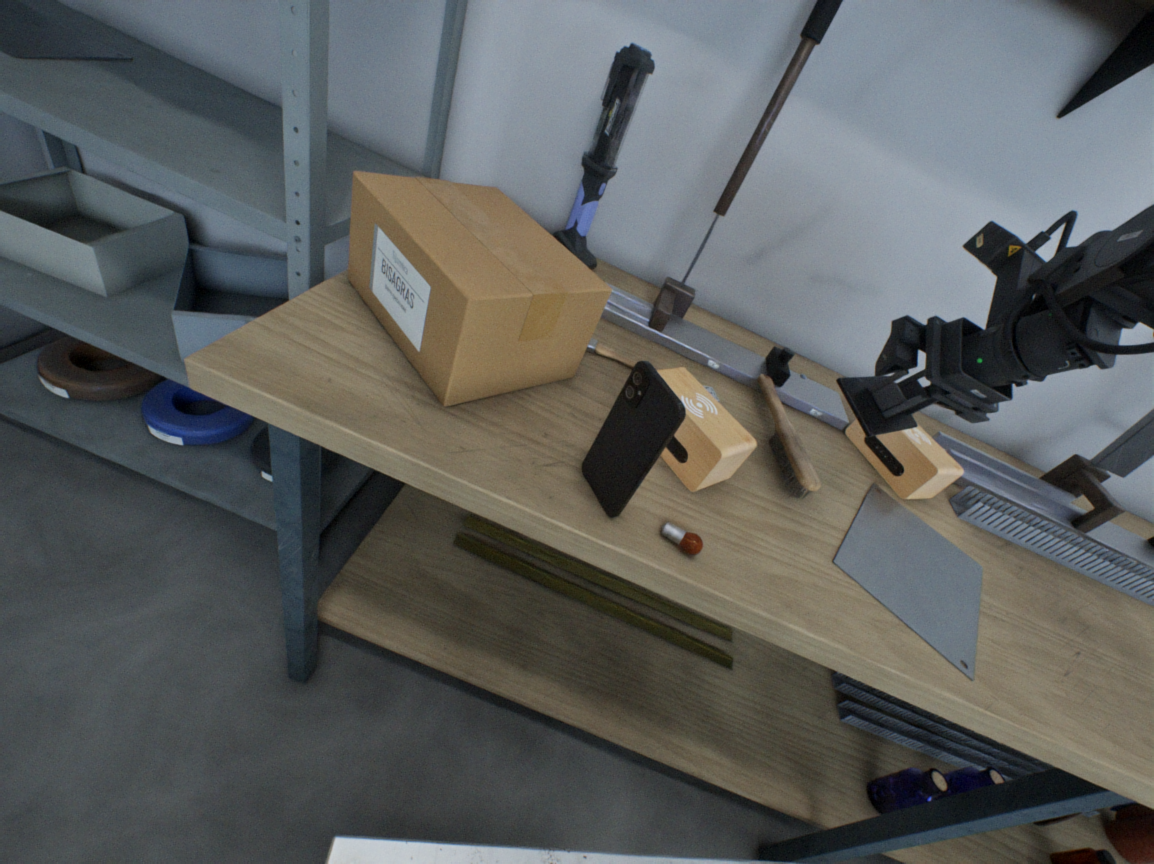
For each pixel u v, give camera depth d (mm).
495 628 1121
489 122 913
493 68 860
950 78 738
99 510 1161
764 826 1198
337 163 882
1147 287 337
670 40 784
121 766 879
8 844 773
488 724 1139
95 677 950
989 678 546
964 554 707
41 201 1039
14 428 1222
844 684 1320
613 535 495
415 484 493
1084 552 820
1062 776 683
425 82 897
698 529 546
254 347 499
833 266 929
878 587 585
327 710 1047
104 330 927
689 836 1125
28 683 910
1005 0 678
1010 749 1396
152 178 687
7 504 1101
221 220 1166
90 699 926
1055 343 407
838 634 510
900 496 759
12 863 762
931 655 538
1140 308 370
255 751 958
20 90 678
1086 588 771
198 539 1195
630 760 1195
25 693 900
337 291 615
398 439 482
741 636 1356
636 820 1109
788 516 623
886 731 1267
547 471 525
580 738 1189
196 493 1165
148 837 831
